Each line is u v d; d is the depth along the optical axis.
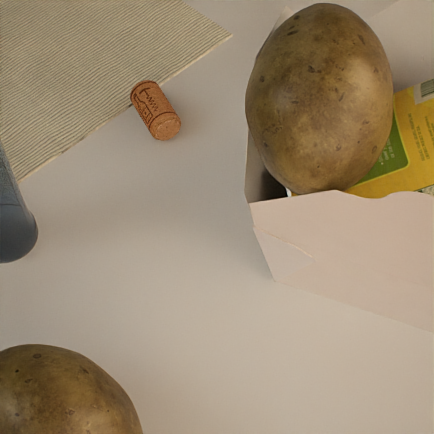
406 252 0.429
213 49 0.655
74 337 0.517
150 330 0.516
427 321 0.493
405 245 0.422
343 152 0.400
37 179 0.591
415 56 0.517
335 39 0.402
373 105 0.400
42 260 0.551
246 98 0.426
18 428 0.410
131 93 0.610
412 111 0.444
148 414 0.485
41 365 0.427
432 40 0.508
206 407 0.485
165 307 0.525
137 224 0.563
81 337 0.516
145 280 0.537
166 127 0.592
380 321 0.510
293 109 0.397
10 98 0.636
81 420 0.415
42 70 0.651
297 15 0.423
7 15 0.690
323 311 0.516
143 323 0.519
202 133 0.606
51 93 0.636
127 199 0.576
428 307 0.477
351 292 0.501
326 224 0.437
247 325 0.514
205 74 0.640
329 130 0.396
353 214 0.415
